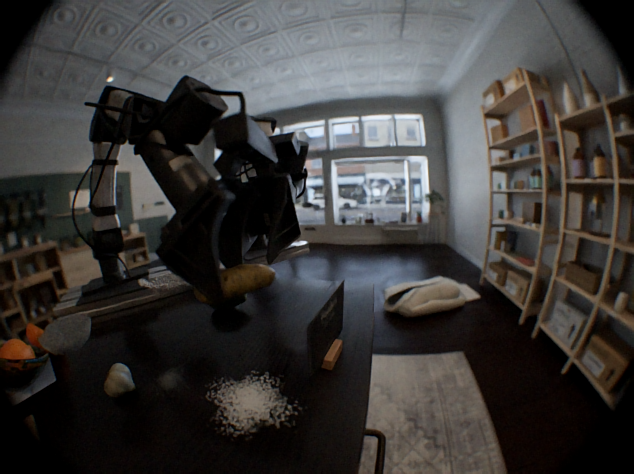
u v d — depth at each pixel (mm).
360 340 265
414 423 619
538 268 955
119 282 335
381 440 142
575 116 415
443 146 3571
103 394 102
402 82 2881
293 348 256
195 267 172
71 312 205
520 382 572
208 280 182
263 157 205
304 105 4021
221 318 329
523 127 985
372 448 532
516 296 1200
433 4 993
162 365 189
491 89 1257
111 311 283
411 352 1161
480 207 2380
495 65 1237
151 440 80
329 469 86
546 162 814
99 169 255
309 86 3178
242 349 250
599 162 326
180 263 177
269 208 309
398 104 3658
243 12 1241
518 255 1354
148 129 146
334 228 4600
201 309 356
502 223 1823
